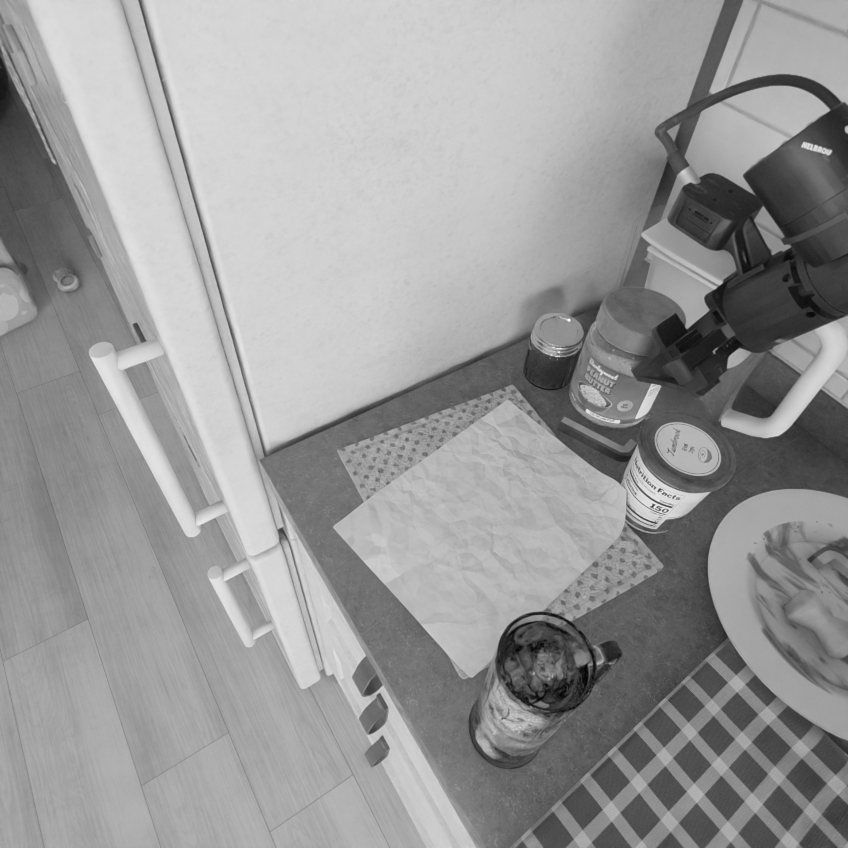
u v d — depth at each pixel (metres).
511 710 0.418
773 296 0.412
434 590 0.632
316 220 0.560
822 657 0.602
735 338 0.461
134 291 0.615
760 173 0.376
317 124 0.498
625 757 0.539
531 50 0.563
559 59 0.587
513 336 0.872
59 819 1.262
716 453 0.622
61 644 1.480
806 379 0.610
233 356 0.630
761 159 0.379
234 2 0.408
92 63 0.389
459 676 0.585
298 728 1.384
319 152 0.516
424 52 0.507
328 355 0.689
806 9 0.608
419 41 0.498
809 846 0.505
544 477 0.724
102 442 1.855
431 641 0.604
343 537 0.671
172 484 0.744
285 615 1.078
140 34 0.402
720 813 0.517
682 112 0.436
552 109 0.625
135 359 0.598
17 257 2.387
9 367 2.030
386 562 0.651
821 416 0.762
